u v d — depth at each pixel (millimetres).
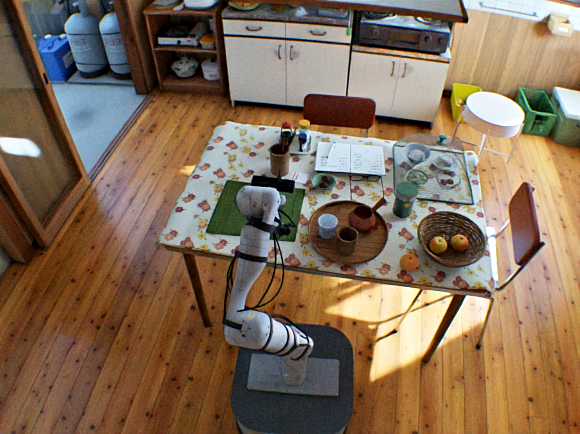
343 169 1791
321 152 1883
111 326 2083
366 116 2091
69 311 2137
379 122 3247
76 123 3313
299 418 1503
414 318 2107
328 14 2720
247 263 1006
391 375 1906
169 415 1782
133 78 3462
